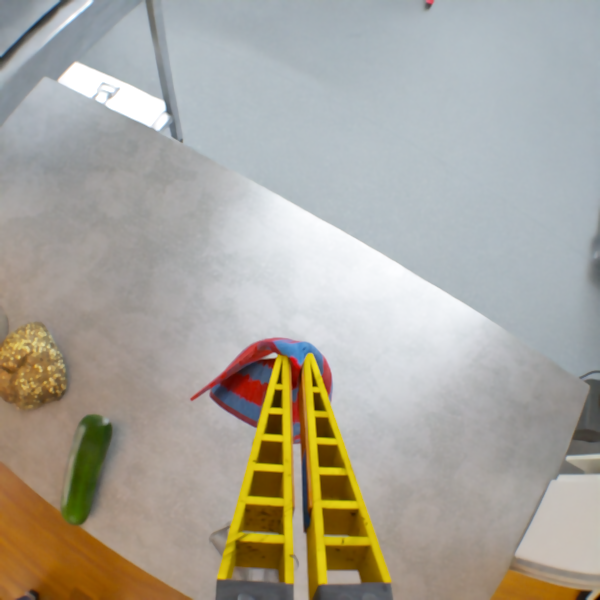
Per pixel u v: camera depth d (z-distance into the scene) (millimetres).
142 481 571
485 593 561
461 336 663
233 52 1887
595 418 1285
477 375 649
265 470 156
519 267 1730
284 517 140
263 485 160
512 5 2216
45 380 566
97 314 624
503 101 1959
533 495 607
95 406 591
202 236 668
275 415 181
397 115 1866
